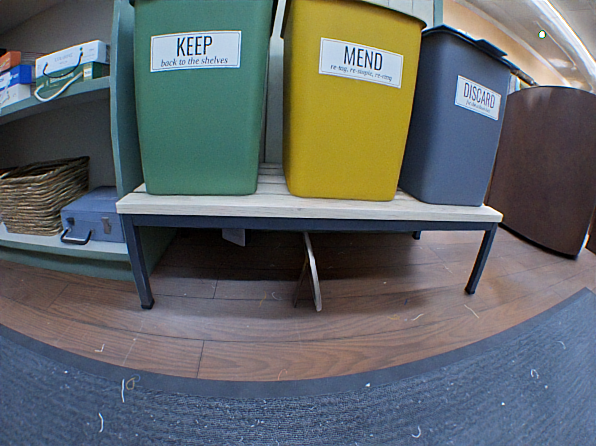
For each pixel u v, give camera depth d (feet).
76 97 1.510
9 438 0.438
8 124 1.912
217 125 1.379
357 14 1.190
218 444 0.888
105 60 1.407
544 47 9.638
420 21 1.202
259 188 1.750
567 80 11.587
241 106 1.356
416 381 1.222
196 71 1.241
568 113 2.037
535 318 1.531
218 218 1.461
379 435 0.950
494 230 1.747
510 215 3.396
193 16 1.112
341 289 2.086
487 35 10.864
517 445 0.666
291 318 1.749
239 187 1.541
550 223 2.635
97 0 1.705
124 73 1.350
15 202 1.497
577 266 2.298
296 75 1.344
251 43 1.223
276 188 1.775
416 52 1.292
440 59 1.343
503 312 1.696
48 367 0.929
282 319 1.734
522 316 1.602
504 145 3.565
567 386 0.812
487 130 1.528
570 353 1.039
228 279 2.106
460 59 1.306
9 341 0.917
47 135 2.122
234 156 1.463
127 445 0.757
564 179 2.329
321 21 1.201
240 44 1.217
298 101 1.392
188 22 1.121
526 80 11.406
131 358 1.232
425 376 1.245
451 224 1.662
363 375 1.308
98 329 1.351
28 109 1.379
